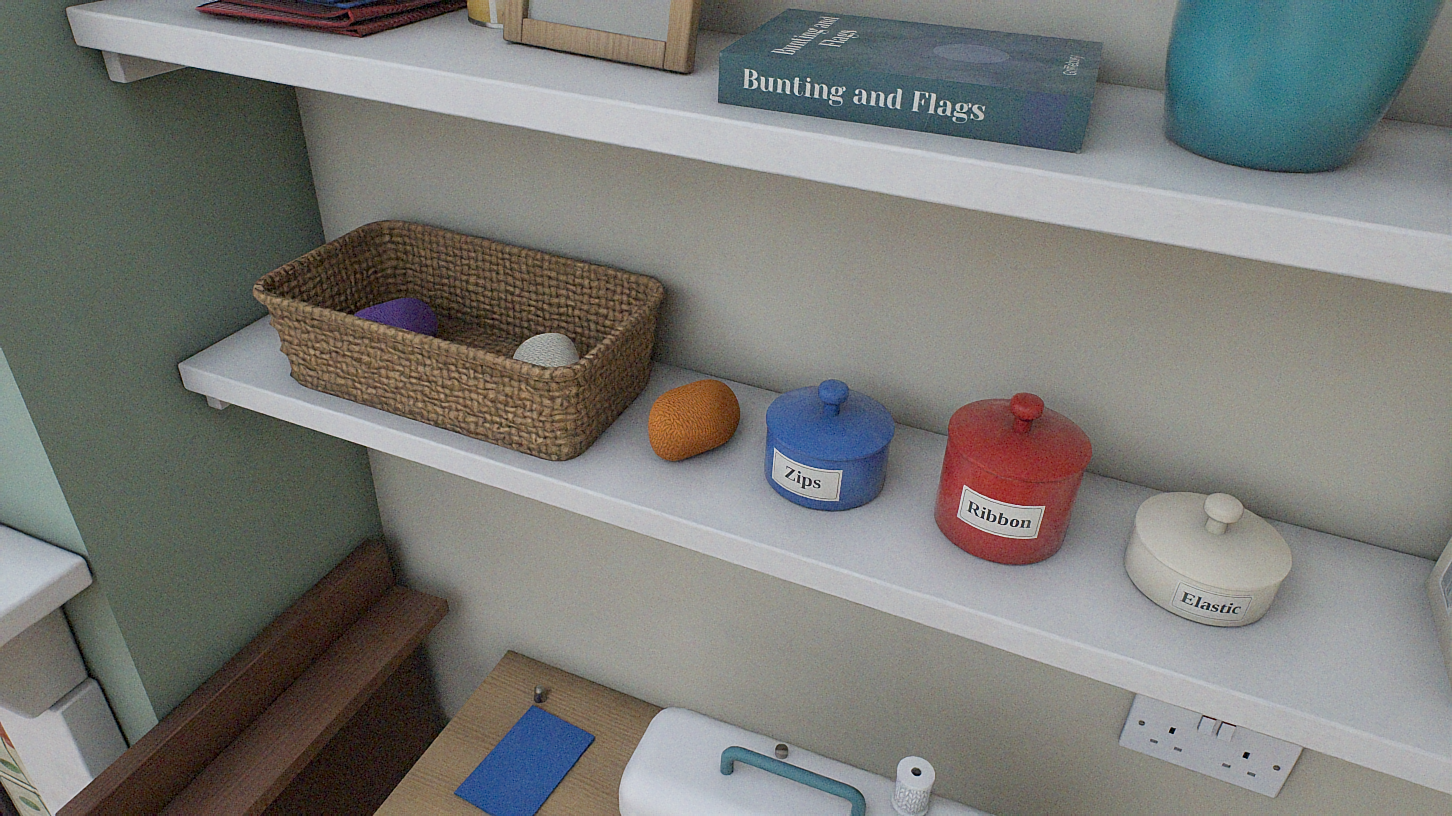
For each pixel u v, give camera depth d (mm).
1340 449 771
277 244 1045
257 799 1047
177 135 904
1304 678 673
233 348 989
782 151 597
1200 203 518
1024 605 721
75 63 803
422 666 1474
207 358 971
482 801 1157
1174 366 791
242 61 735
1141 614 718
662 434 820
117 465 931
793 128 591
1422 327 706
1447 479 750
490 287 1004
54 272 829
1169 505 752
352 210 1069
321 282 961
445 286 1027
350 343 867
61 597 911
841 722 1161
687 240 916
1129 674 687
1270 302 738
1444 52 624
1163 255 752
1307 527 813
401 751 1413
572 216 955
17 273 801
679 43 673
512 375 804
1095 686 983
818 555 759
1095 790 1052
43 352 837
